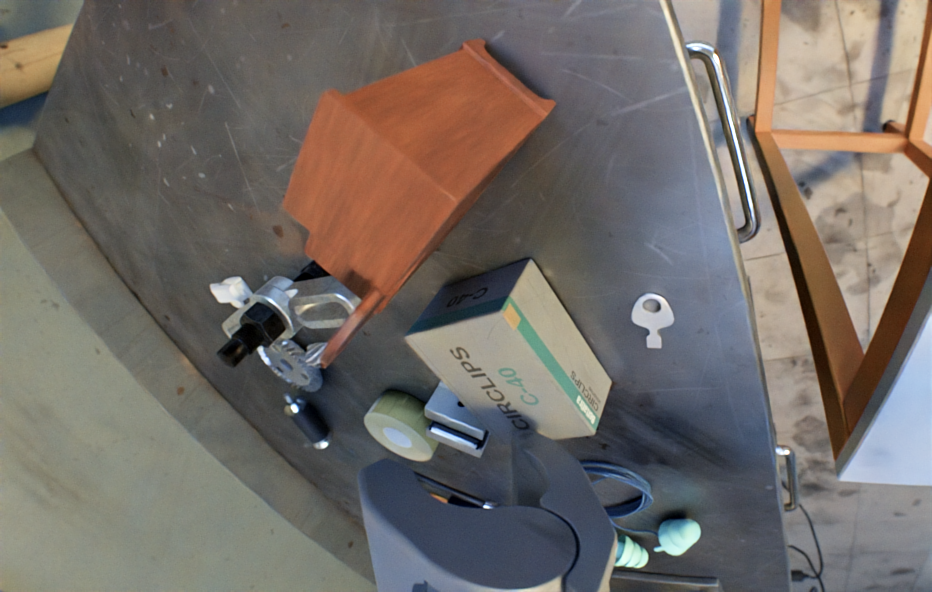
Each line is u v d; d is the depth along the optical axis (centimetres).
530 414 23.5
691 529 31.3
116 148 30.6
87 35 24.4
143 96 25.9
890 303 23.6
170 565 43.4
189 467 49.8
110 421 42.6
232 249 32.1
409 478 17.7
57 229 39.4
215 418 52.6
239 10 19.8
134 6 21.7
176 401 48.5
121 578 37.8
